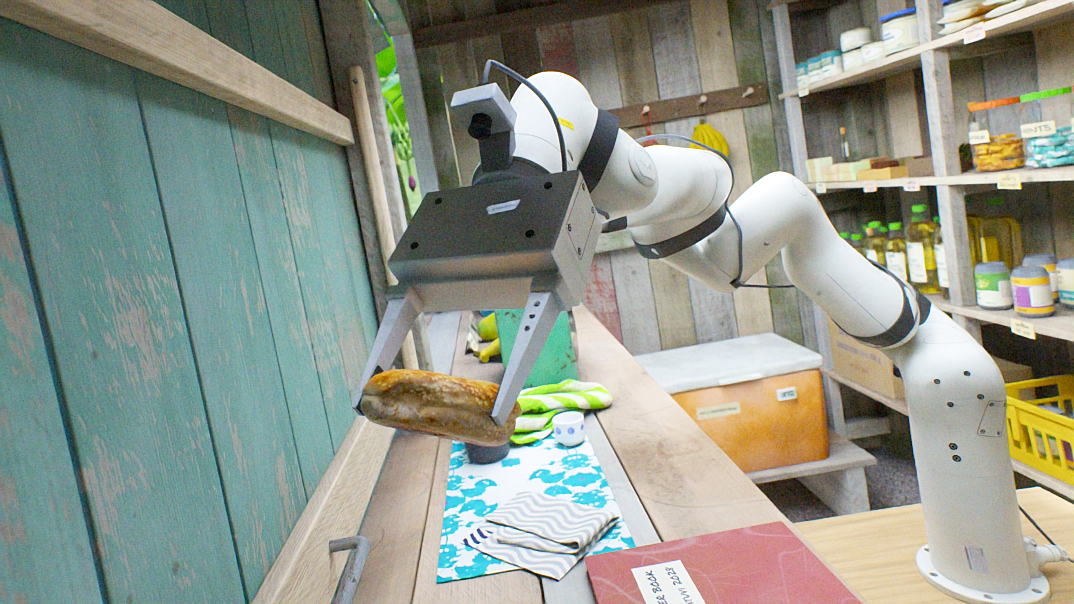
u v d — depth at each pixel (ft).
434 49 8.380
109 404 1.243
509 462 3.337
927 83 5.690
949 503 2.582
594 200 1.812
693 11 8.364
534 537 2.531
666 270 8.643
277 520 1.946
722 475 2.815
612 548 2.403
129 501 1.254
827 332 8.351
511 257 1.309
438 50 8.377
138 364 1.362
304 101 2.825
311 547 1.993
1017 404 5.364
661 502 2.680
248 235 2.117
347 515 2.431
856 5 8.118
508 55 8.391
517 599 2.213
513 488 3.035
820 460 7.306
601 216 1.857
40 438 1.055
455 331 7.032
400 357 4.018
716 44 8.401
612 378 4.432
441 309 1.528
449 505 2.978
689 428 3.371
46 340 1.119
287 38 3.052
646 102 8.457
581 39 8.383
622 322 8.695
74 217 1.236
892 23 6.109
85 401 1.176
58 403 1.128
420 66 8.396
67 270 1.189
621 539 2.451
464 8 8.339
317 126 2.992
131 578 1.224
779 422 7.238
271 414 2.046
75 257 1.218
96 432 1.192
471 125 1.453
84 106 1.332
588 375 4.598
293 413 2.249
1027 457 5.442
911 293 2.658
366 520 2.987
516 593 2.247
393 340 1.387
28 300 1.080
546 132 1.600
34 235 1.120
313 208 3.000
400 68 8.137
